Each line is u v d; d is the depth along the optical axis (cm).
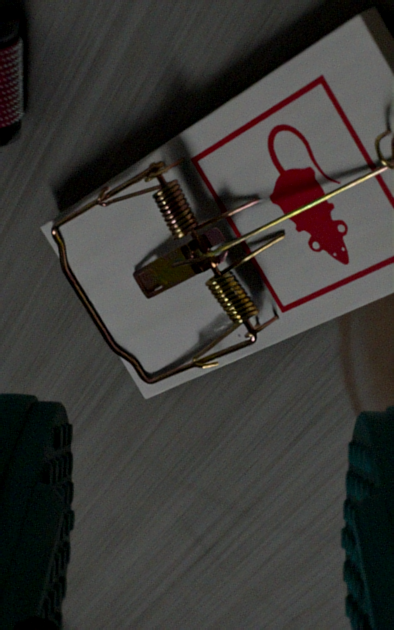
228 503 27.7
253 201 22.5
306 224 22.1
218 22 22.2
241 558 28.3
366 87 20.2
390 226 21.1
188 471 28.1
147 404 27.9
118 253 25.3
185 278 24.0
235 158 22.4
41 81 25.5
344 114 20.6
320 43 20.3
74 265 26.3
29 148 26.6
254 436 26.3
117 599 31.9
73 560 32.4
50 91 25.5
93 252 25.7
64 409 13.9
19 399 13.3
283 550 27.3
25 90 25.9
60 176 26.4
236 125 22.1
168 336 25.5
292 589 27.7
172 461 28.3
